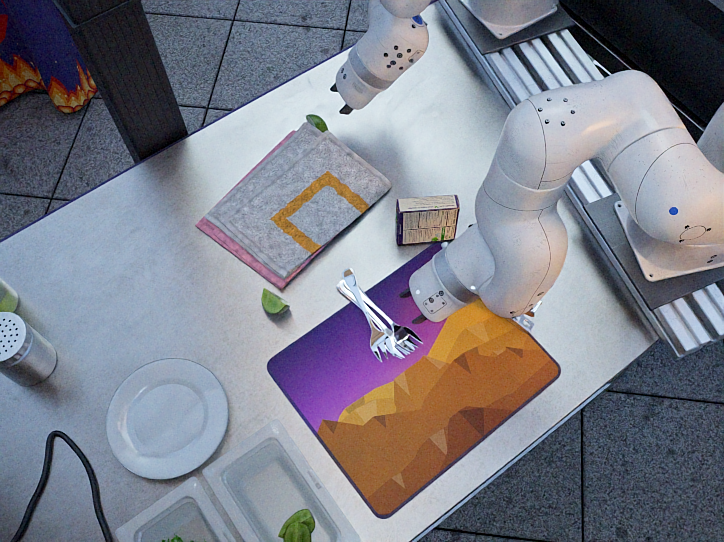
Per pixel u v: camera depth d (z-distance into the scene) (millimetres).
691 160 591
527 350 936
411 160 1080
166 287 982
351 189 1037
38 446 880
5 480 861
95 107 2246
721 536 1650
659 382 1826
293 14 2433
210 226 1022
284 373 921
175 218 1034
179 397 904
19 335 844
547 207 691
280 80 2295
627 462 1732
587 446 1750
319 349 937
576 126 611
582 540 1658
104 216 1035
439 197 966
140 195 1052
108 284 983
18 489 856
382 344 934
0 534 831
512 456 875
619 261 949
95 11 838
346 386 913
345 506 848
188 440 878
